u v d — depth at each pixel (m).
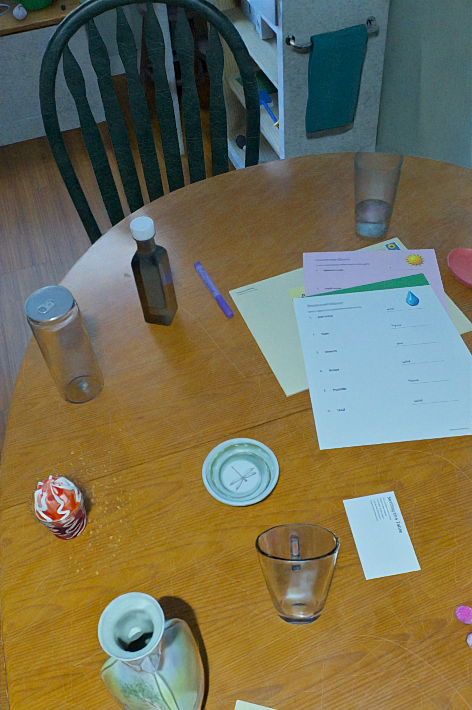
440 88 1.624
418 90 1.720
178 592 0.777
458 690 0.691
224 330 1.038
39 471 0.895
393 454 0.876
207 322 1.051
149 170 1.540
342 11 1.674
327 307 1.046
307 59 1.735
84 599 0.779
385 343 0.992
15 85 2.679
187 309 1.072
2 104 2.709
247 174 1.298
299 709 0.690
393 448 0.882
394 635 0.730
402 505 0.829
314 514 0.829
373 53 1.786
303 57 1.727
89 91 2.789
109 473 0.886
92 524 0.840
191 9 1.349
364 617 0.745
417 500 0.832
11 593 0.790
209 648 0.735
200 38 3.178
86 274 1.142
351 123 1.922
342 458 0.877
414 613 0.744
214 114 1.469
